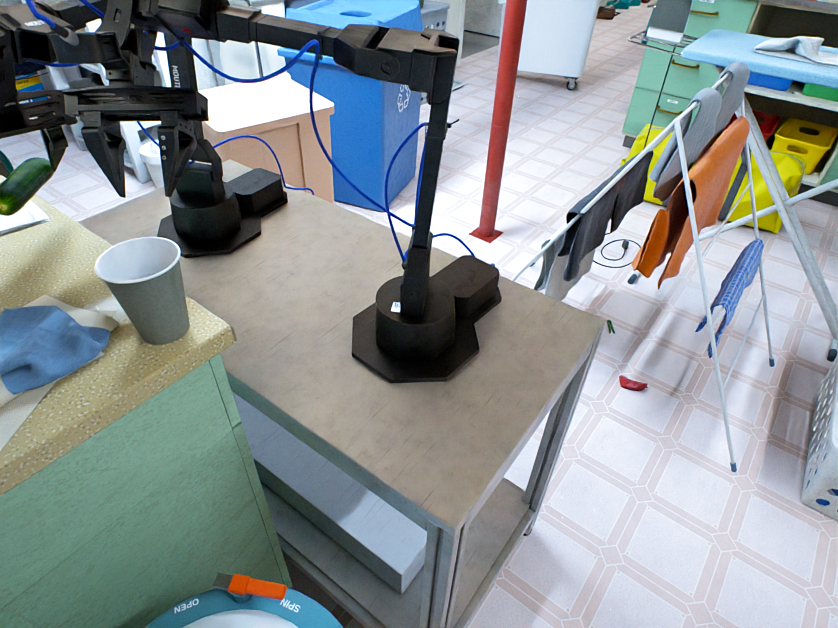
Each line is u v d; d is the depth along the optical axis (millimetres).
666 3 1764
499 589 1284
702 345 1955
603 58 4789
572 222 1471
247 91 1914
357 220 1146
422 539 1115
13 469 524
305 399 767
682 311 2102
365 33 581
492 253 2377
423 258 730
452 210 2658
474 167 3034
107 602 725
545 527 1406
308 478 1217
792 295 2198
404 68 559
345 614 1233
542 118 3637
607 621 1236
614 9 5998
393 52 550
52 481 574
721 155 1359
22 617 620
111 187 2749
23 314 680
